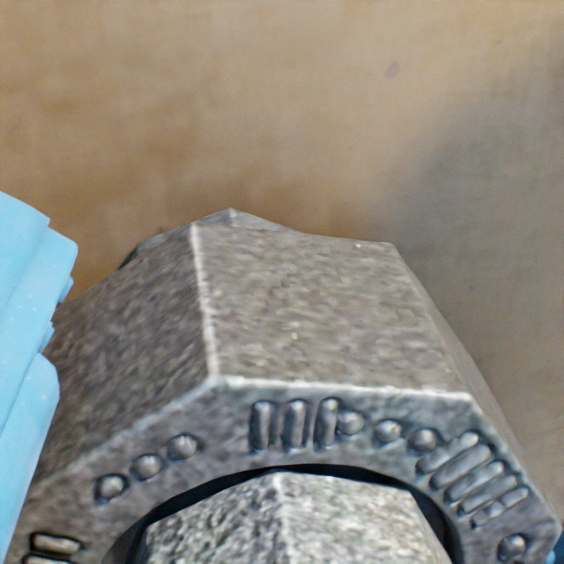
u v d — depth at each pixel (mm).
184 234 95
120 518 81
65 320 97
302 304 87
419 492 93
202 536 80
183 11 108
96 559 84
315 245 97
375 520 80
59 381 88
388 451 82
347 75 115
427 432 81
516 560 93
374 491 84
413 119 120
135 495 80
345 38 113
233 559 76
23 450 57
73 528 81
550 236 133
